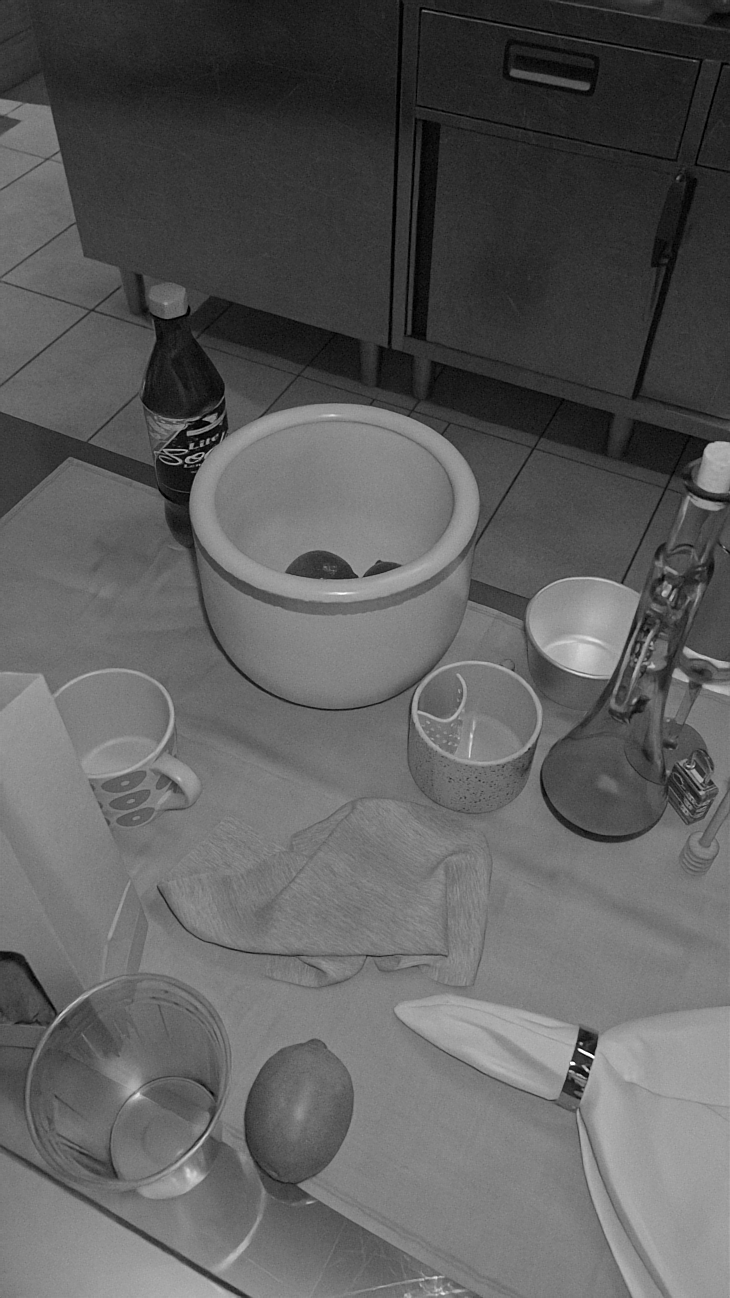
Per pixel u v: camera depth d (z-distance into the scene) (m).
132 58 2.104
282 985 0.622
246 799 0.705
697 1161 0.541
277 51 1.951
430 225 2.080
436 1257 0.532
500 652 0.792
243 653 0.684
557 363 2.151
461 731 0.719
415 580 0.619
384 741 0.738
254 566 0.620
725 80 1.648
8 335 2.595
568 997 0.619
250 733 0.740
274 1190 0.552
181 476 0.782
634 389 2.111
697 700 0.765
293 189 2.143
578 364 2.130
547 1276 0.527
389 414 0.718
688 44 1.636
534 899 0.650
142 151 2.251
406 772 0.721
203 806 0.702
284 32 1.919
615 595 0.766
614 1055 0.559
